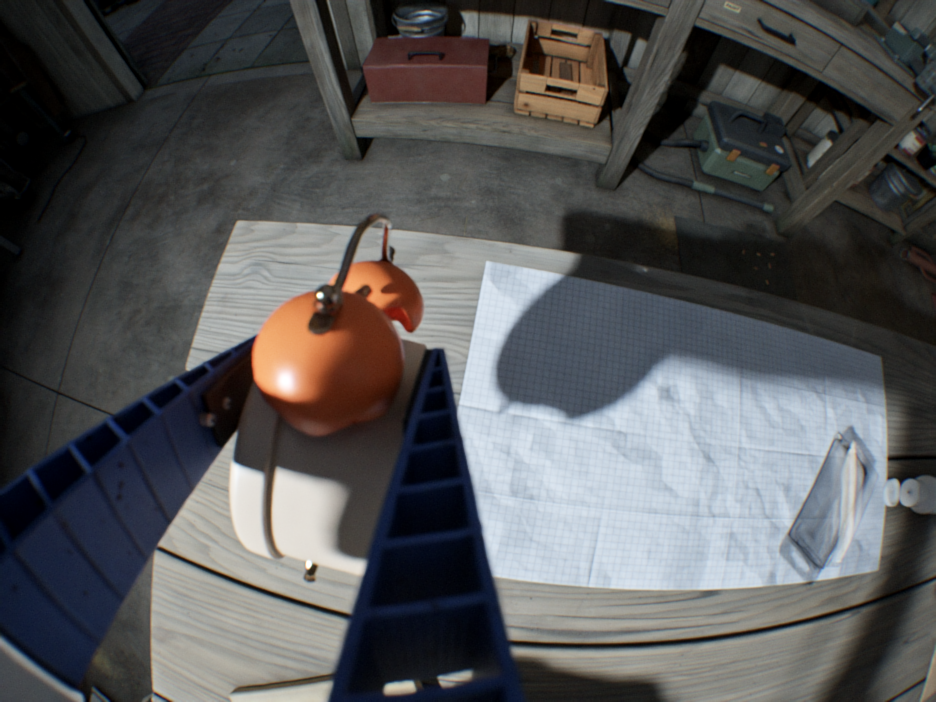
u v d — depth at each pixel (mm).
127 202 1348
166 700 184
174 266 1238
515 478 245
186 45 1765
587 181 1333
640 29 1147
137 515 53
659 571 224
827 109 1137
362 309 82
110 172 1420
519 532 235
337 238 297
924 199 1182
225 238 1267
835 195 980
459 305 280
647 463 247
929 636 171
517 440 252
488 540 233
